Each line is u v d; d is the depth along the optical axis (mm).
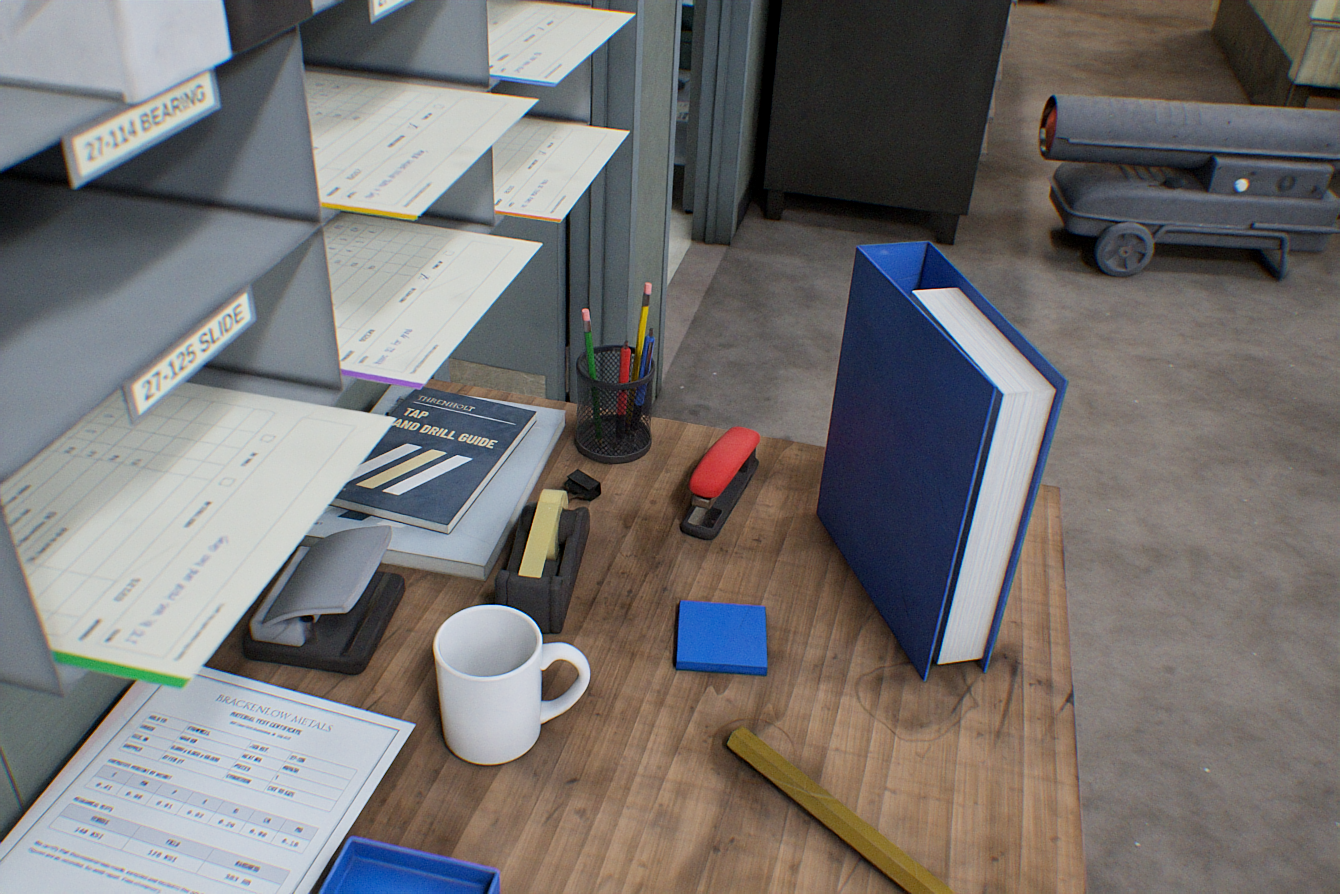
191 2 476
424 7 805
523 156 1006
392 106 781
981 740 936
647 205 2501
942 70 3541
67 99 455
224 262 579
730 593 1069
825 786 891
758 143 4019
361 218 884
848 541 1104
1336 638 2342
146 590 534
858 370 1037
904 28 3502
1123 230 3611
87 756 868
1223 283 3698
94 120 438
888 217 4011
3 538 435
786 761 884
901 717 953
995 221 4026
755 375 3089
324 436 642
